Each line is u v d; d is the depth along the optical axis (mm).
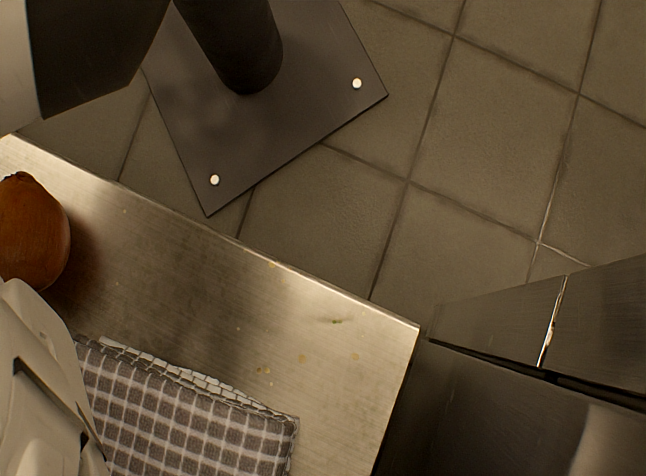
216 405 357
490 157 1306
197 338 432
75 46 161
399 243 1300
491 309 573
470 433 458
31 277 388
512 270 1279
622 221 1274
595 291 300
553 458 266
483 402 451
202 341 431
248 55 1163
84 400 304
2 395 154
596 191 1284
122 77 182
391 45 1344
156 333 434
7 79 159
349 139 1328
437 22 1343
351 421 419
